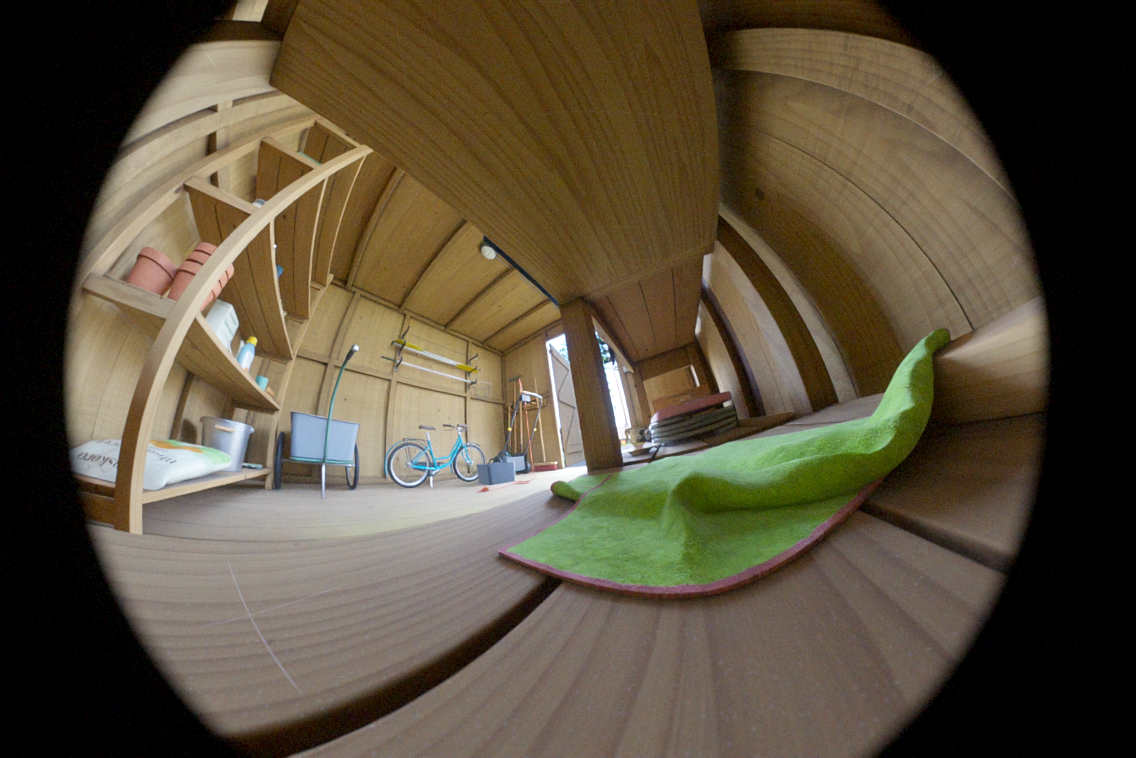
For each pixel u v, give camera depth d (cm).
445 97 9.0
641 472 24.6
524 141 17.1
